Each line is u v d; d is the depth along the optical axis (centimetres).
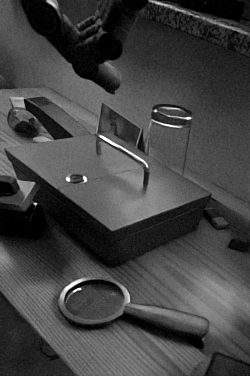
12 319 103.0
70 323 31.7
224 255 44.0
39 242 38.8
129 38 51.0
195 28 39.6
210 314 36.1
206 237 46.1
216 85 45.5
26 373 91.6
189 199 37.5
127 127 50.2
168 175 40.7
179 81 49.6
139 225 33.5
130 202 34.7
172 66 48.7
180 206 36.6
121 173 38.8
